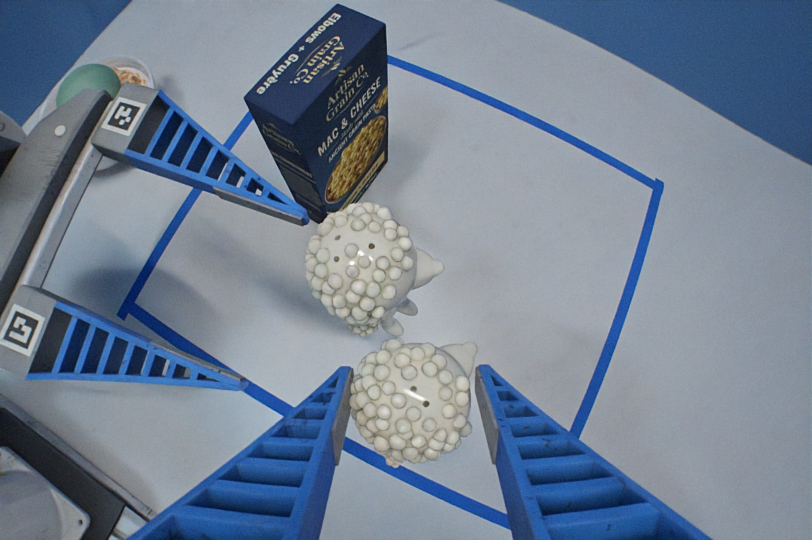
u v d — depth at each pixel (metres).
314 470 0.098
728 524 0.376
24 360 0.147
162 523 0.077
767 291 0.445
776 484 0.387
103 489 0.334
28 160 0.159
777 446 0.397
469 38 0.523
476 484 0.390
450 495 0.386
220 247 0.444
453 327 0.428
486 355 0.422
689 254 0.454
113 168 0.468
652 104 0.507
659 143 0.491
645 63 0.510
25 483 0.315
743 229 0.465
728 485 0.387
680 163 0.485
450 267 0.444
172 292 0.431
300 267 0.441
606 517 0.077
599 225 0.460
